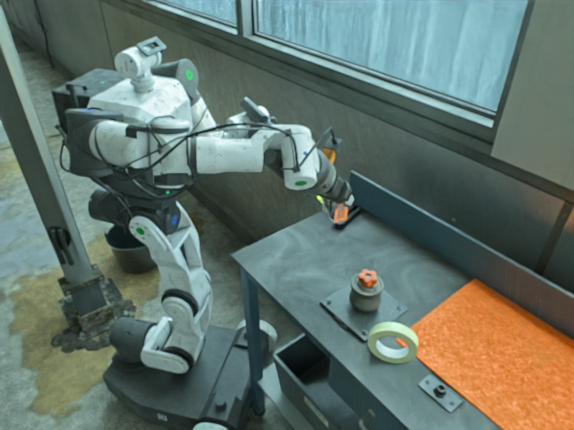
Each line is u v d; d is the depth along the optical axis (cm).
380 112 154.5
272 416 186.0
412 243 141.7
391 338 110.3
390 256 136.3
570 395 97.0
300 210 221.8
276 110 206.1
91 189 332.4
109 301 237.1
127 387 177.7
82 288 205.9
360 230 147.0
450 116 133.0
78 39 445.1
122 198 131.0
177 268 144.8
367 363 104.1
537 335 110.9
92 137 90.8
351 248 139.2
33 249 273.8
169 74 130.5
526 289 115.9
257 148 84.5
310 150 84.2
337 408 161.8
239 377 179.9
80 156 97.3
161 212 135.4
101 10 354.2
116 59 105.9
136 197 129.8
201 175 311.0
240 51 210.9
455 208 143.9
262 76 205.0
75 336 217.4
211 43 231.2
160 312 232.9
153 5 272.6
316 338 110.1
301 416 160.3
